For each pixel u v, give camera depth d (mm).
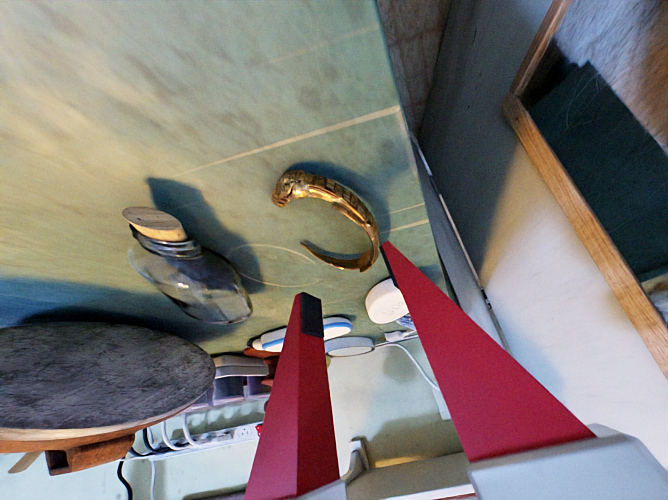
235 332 243
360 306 244
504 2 306
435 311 56
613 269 252
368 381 484
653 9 188
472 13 356
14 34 50
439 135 508
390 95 74
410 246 157
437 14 405
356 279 186
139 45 55
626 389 278
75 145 70
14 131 65
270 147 82
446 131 482
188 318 192
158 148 75
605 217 252
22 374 122
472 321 50
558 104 269
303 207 109
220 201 97
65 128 66
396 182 106
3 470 550
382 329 352
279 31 57
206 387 189
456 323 52
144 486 495
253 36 57
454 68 419
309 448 60
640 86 205
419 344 488
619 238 245
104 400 142
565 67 254
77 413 132
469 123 416
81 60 55
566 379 352
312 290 189
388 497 302
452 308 54
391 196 113
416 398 463
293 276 163
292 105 72
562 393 365
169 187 88
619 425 295
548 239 326
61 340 136
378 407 469
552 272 332
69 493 514
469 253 507
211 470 484
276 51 60
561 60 256
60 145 70
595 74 232
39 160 72
